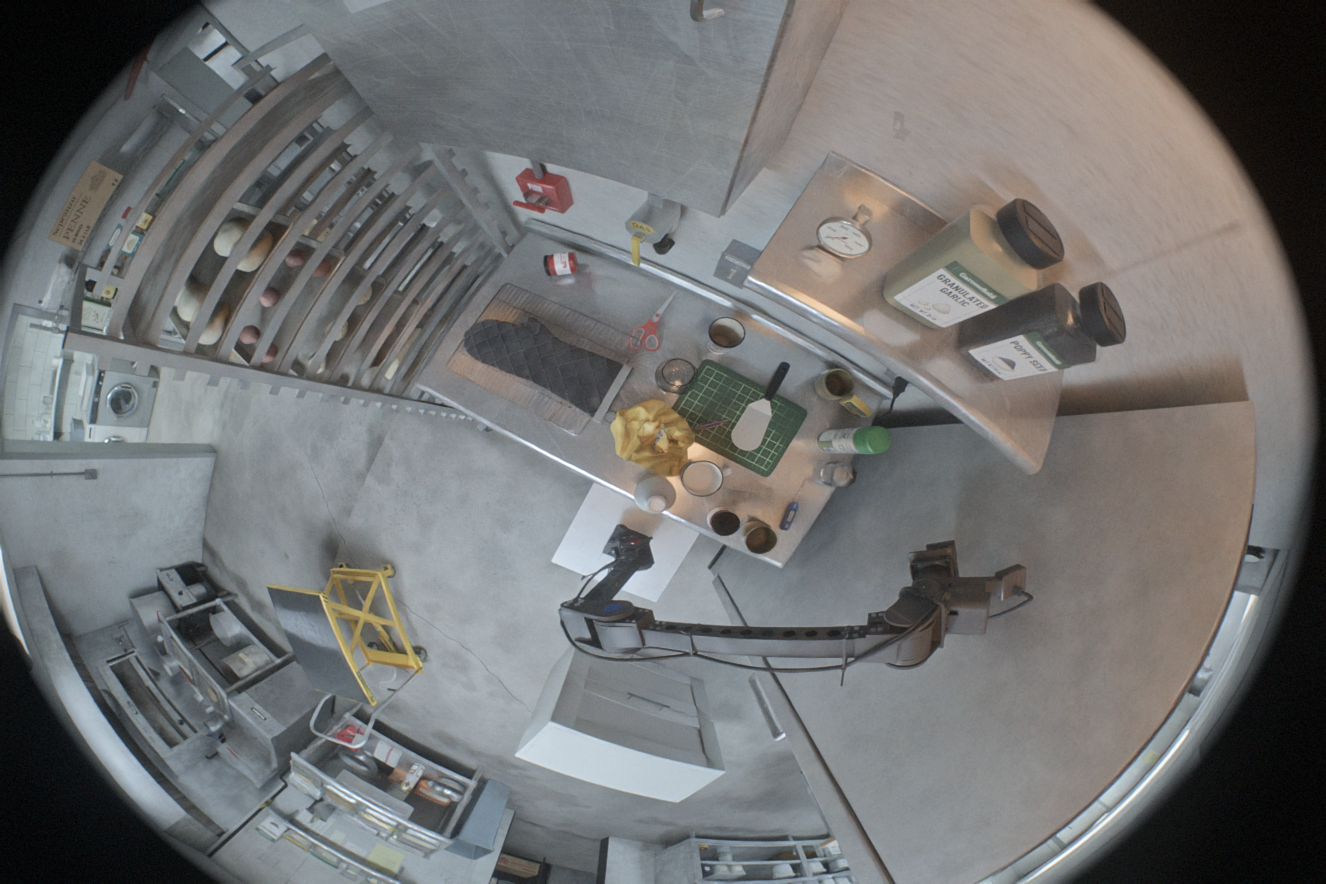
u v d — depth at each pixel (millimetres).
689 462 891
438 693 1745
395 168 451
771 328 885
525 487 1788
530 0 96
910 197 317
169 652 854
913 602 329
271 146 212
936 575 390
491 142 321
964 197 268
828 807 282
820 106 257
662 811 1705
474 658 1756
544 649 1760
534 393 909
